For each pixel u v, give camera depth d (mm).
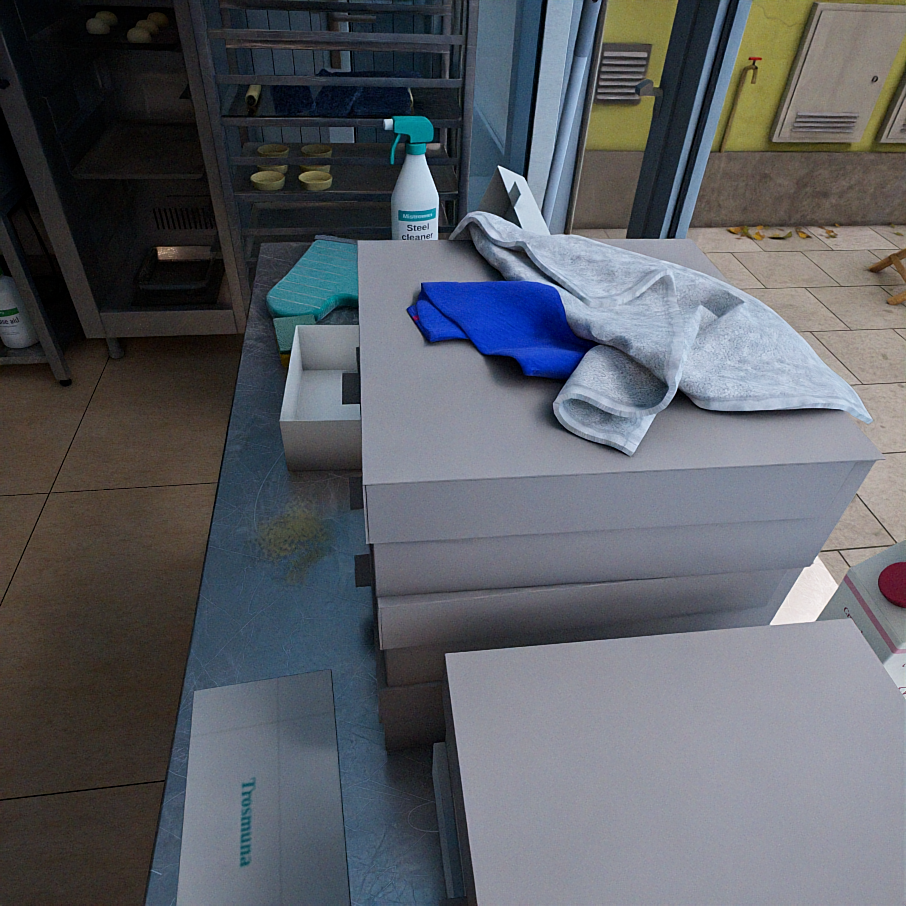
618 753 373
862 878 332
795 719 394
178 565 1826
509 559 434
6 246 2047
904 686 517
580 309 484
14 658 1597
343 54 2094
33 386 2390
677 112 1533
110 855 1296
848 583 525
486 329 485
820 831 348
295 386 925
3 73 1838
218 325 2427
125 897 1246
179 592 1760
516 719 386
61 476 2060
